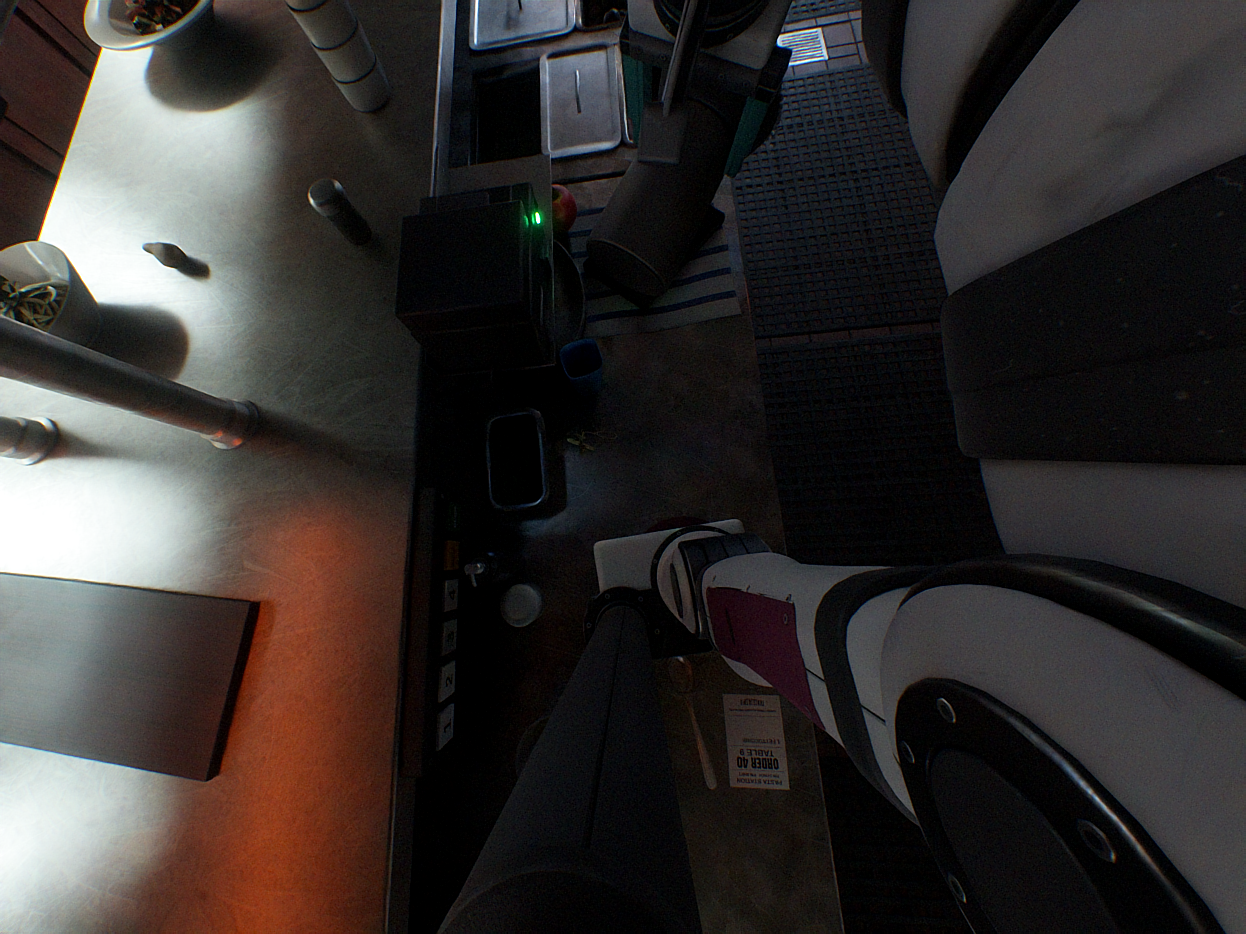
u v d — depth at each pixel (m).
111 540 0.498
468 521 0.681
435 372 0.530
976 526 1.390
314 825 0.395
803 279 1.681
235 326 0.551
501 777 0.586
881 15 0.058
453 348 0.482
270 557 0.466
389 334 0.515
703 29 0.178
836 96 1.874
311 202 0.481
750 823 0.536
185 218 0.611
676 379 0.691
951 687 0.052
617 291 0.731
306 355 0.525
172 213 0.617
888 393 1.531
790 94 1.903
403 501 0.461
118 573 0.487
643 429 0.678
